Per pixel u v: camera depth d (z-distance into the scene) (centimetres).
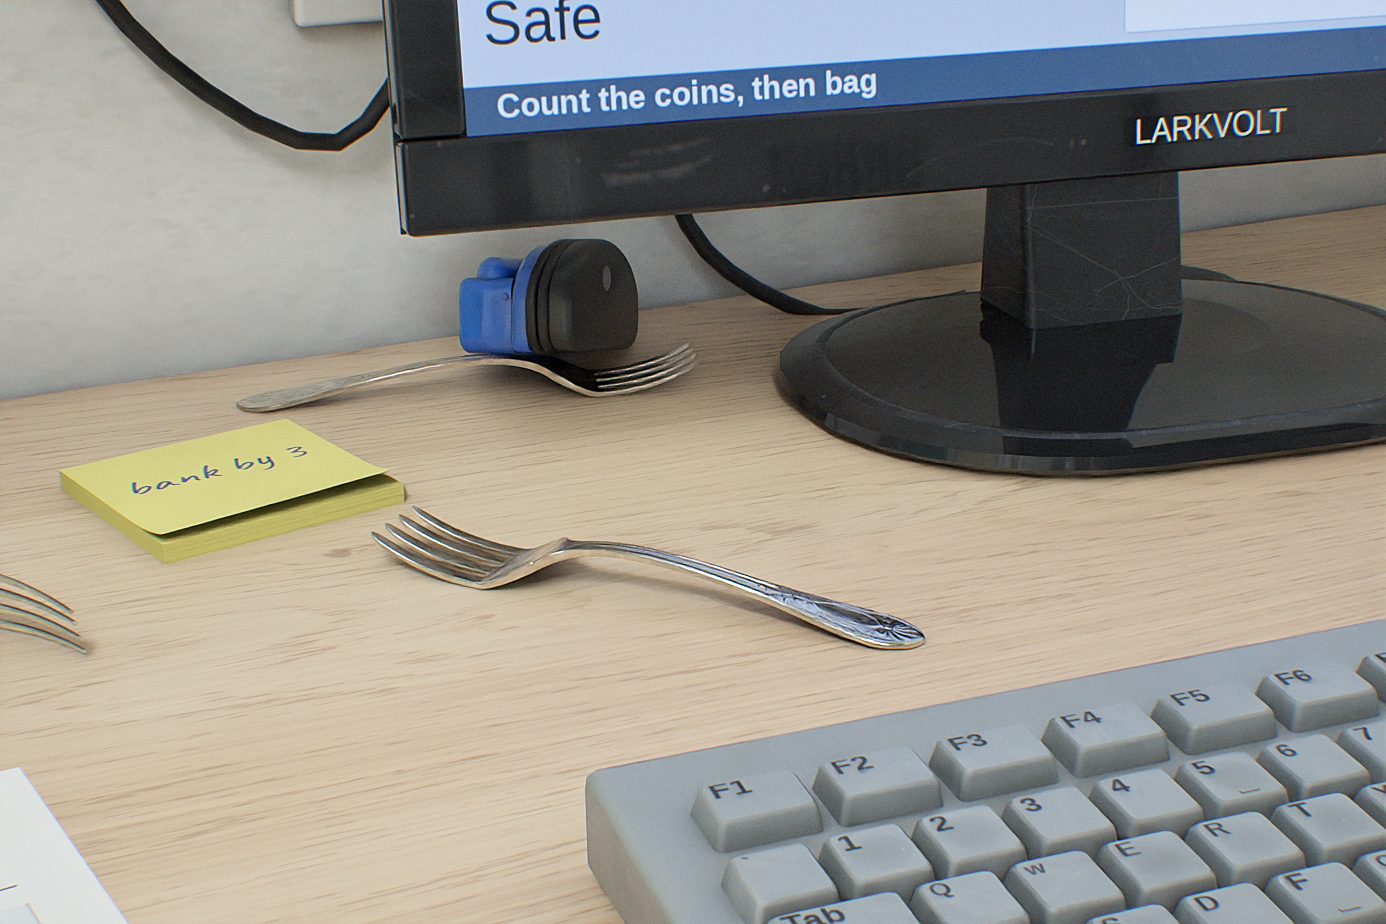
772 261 86.0
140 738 50.0
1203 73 66.0
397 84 59.1
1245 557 59.0
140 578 58.9
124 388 74.8
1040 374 69.3
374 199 78.3
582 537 61.2
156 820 46.3
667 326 80.9
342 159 77.3
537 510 63.2
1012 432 65.6
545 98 60.4
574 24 60.2
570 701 51.4
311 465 65.3
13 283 73.8
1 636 55.5
